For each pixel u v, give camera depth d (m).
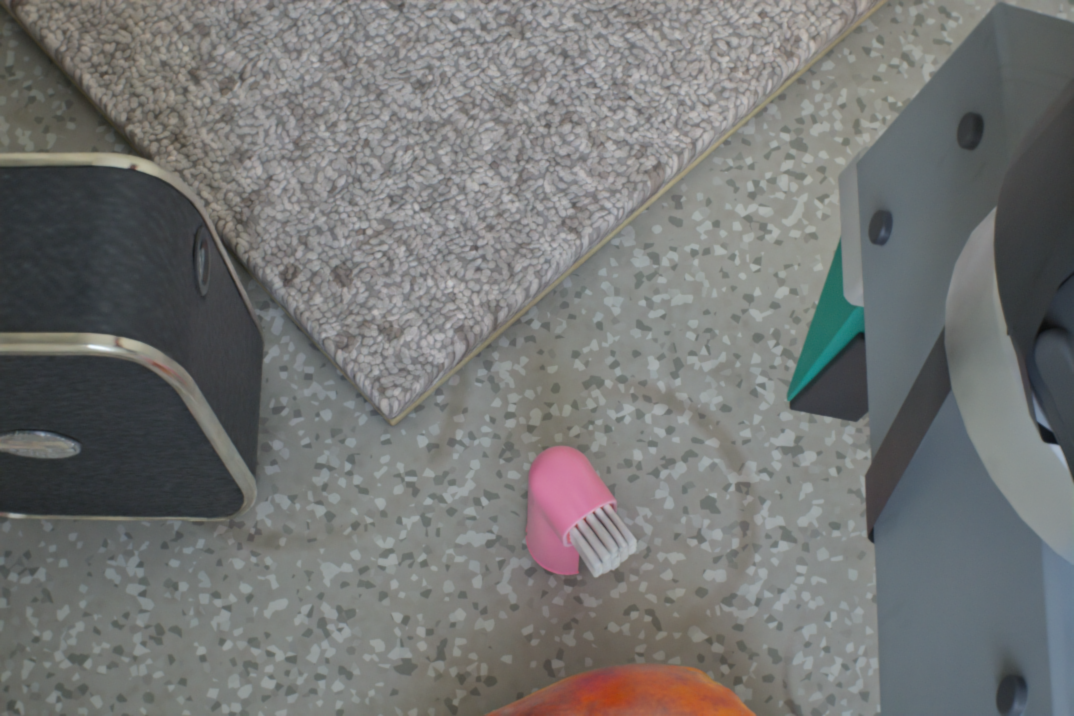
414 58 0.544
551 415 0.523
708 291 0.531
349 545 0.515
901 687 0.333
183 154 0.538
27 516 0.518
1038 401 0.280
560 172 0.532
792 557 0.509
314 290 0.525
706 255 0.534
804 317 0.528
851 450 0.516
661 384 0.524
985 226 0.310
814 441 0.518
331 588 0.512
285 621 0.510
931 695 0.323
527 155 0.534
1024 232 0.280
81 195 0.410
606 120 0.536
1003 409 0.293
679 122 0.535
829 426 0.519
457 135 0.536
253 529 0.517
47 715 0.505
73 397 0.429
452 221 0.529
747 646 0.503
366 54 0.545
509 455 0.520
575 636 0.505
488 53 0.543
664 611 0.506
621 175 0.531
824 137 0.542
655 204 0.539
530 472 0.462
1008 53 0.339
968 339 0.301
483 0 0.548
